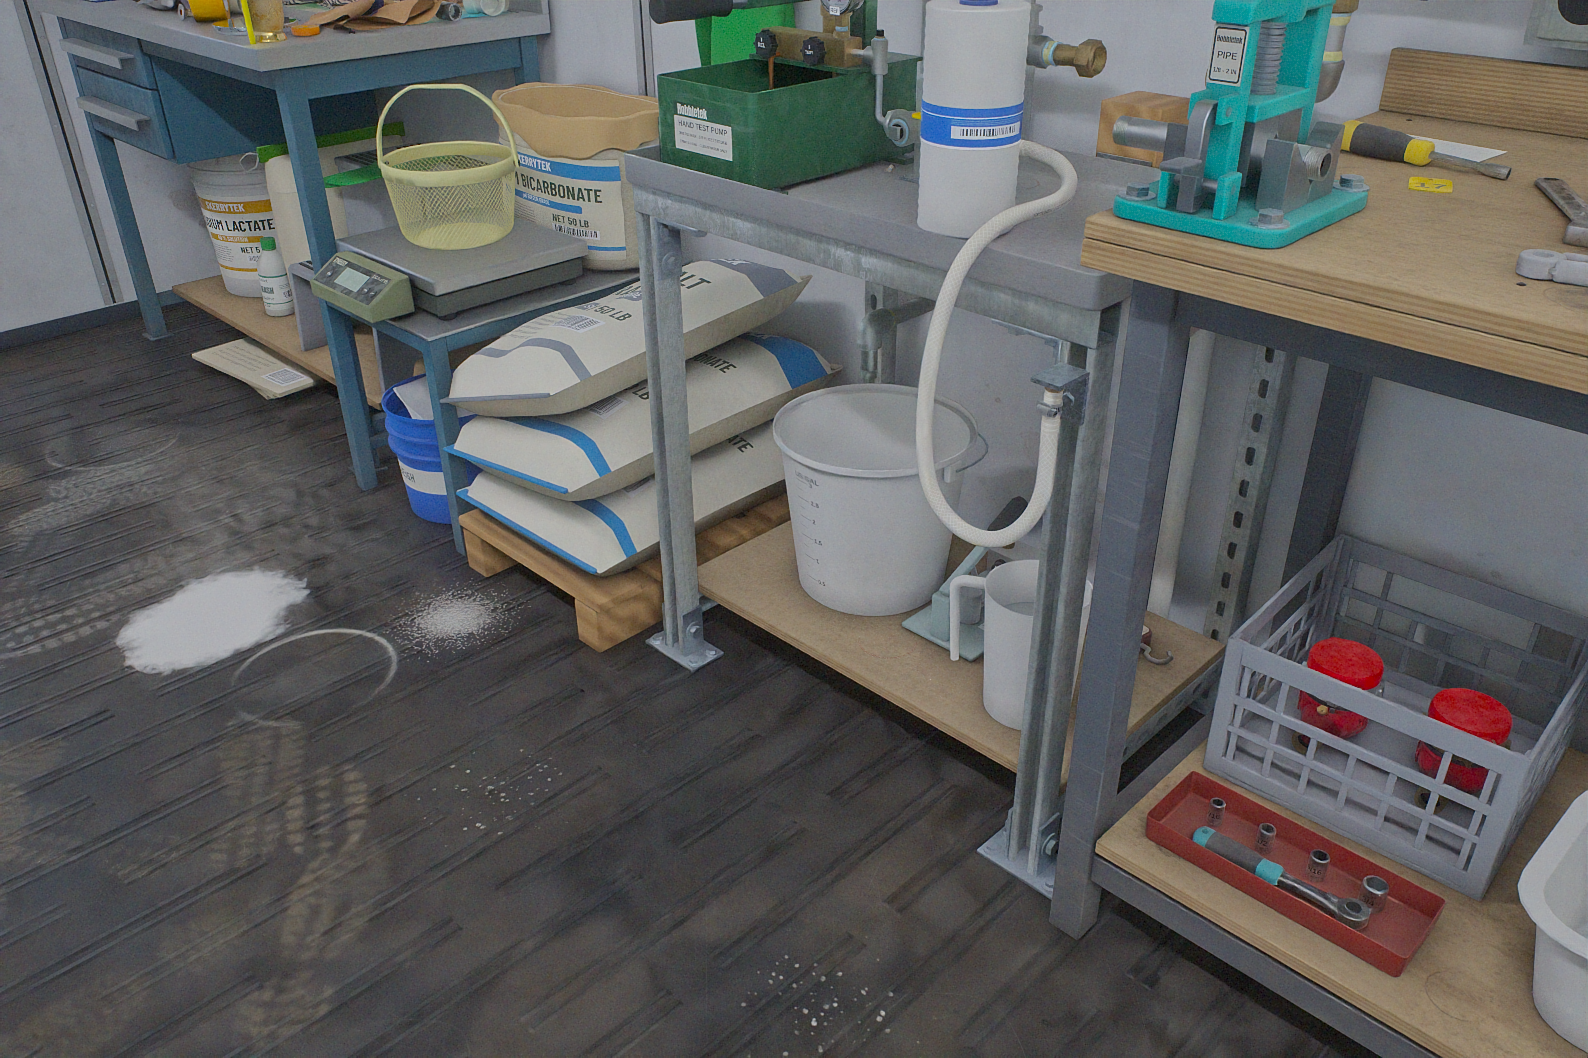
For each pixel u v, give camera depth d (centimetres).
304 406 292.9
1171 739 185.9
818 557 188.8
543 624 213.2
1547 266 92.7
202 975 148.7
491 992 146.3
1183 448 179.1
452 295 216.0
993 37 130.6
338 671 201.6
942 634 183.2
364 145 293.9
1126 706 137.2
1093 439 131.3
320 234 236.8
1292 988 131.7
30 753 184.2
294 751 184.4
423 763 181.9
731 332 213.2
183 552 234.7
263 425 283.8
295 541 238.1
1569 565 153.3
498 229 237.4
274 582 225.2
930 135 138.2
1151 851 142.4
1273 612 153.2
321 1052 139.3
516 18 249.5
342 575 227.3
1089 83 175.5
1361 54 148.8
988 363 207.2
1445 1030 121.3
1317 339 103.9
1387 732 159.5
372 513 247.6
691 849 166.5
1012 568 168.6
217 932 154.4
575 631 211.3
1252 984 146.8
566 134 227.1
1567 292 91.2
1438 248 100.6
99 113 286.5
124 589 223.5
